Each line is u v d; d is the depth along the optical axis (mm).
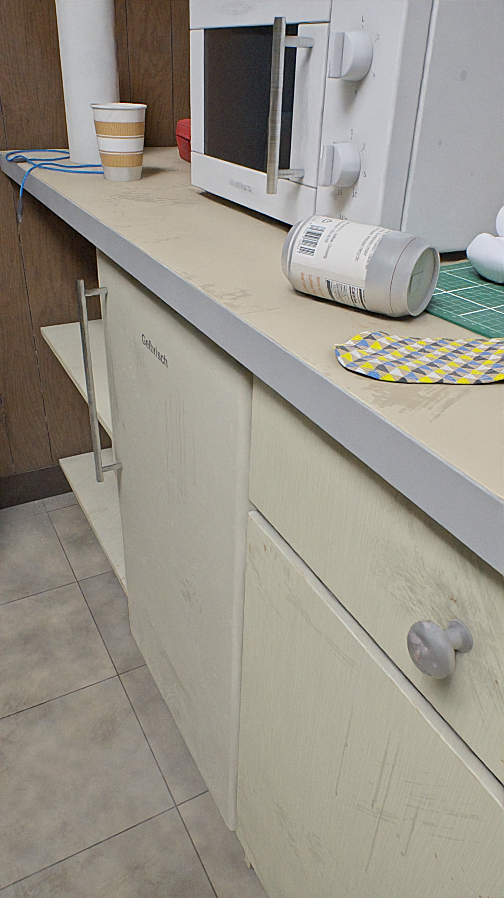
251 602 669
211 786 1022
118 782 1097
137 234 734
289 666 618
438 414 380
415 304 514
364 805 542
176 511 854
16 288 1490
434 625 364
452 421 373
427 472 349
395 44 537
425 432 360
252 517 618
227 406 628
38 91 1320
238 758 835
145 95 1425
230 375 606
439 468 340
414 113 571
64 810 1050
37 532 1665
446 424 369
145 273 682
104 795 1076
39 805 1055
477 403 395
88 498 1605
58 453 1751
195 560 829
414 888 497
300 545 540
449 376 420
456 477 330
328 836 627
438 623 397
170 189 999
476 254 594
